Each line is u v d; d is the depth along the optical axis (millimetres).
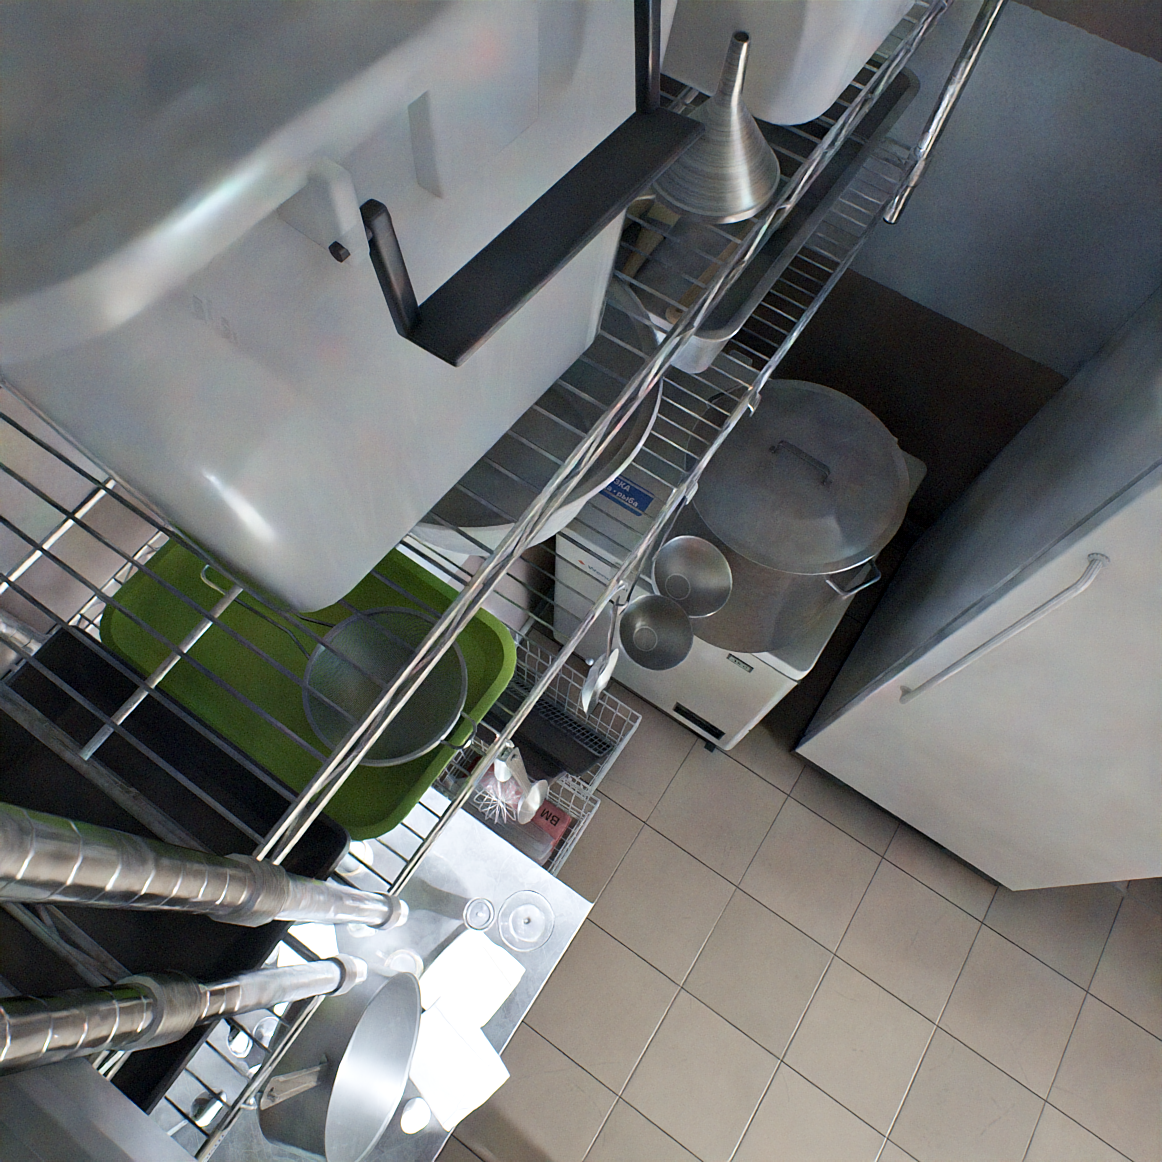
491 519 728
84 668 798
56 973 712
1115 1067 2361
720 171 558
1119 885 2556
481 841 1726
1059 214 1850
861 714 2090
